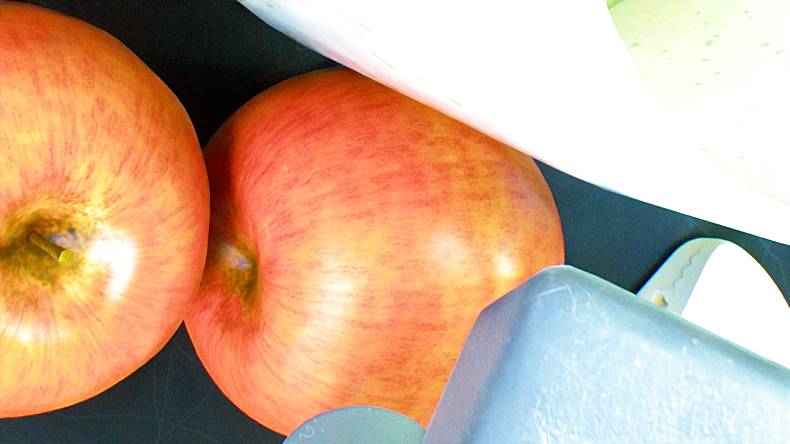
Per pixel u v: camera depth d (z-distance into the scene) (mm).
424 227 301
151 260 286
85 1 331
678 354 138
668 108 274
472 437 136
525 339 137
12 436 346
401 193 302
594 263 396
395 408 308
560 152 221
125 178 281
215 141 324
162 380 357
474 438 136
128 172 281
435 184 305
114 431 355
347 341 300
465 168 309
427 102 252
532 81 207
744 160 252
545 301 138
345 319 299
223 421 365
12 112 273
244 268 321
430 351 303
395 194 302
